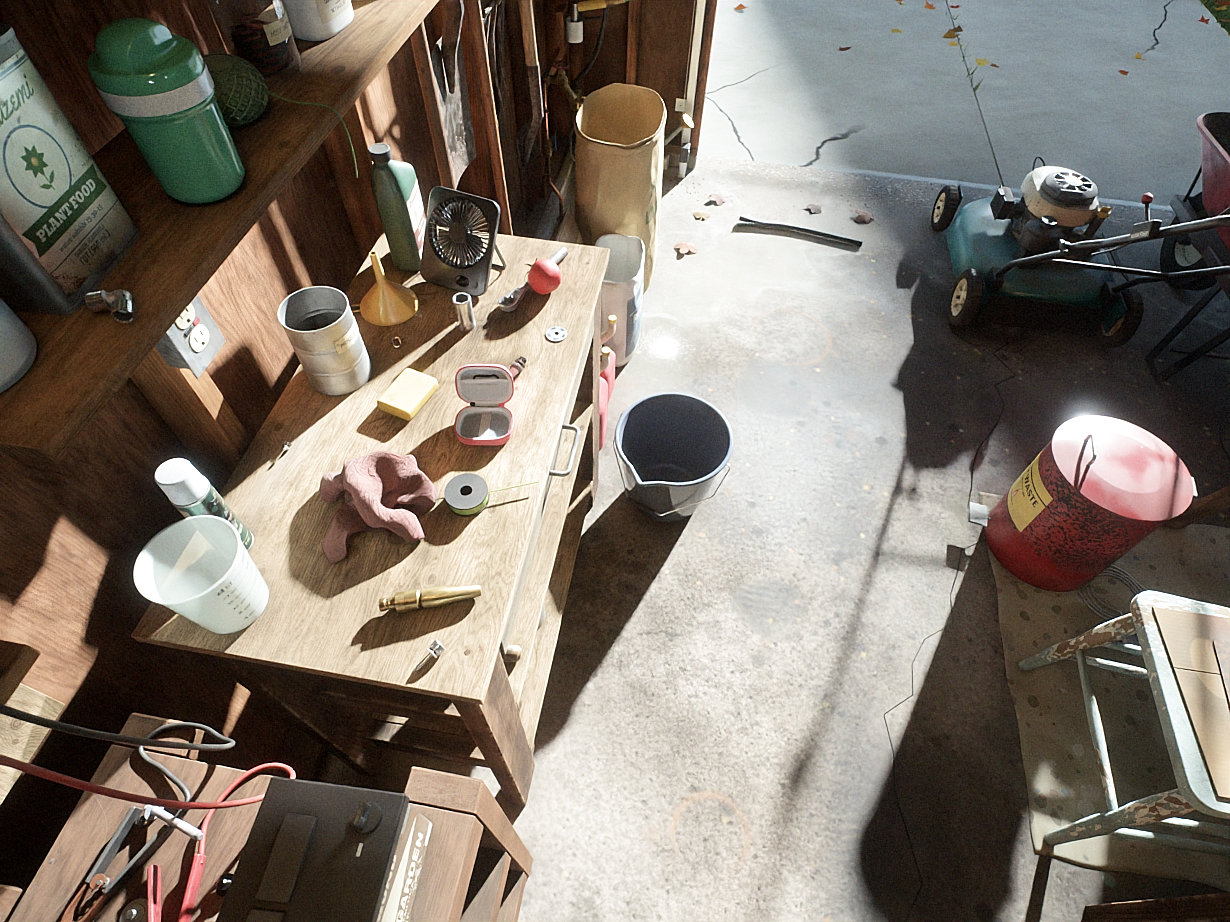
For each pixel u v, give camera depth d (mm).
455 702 876
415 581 901
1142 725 1621
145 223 633
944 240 2751
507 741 1122
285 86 796
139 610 982
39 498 798
